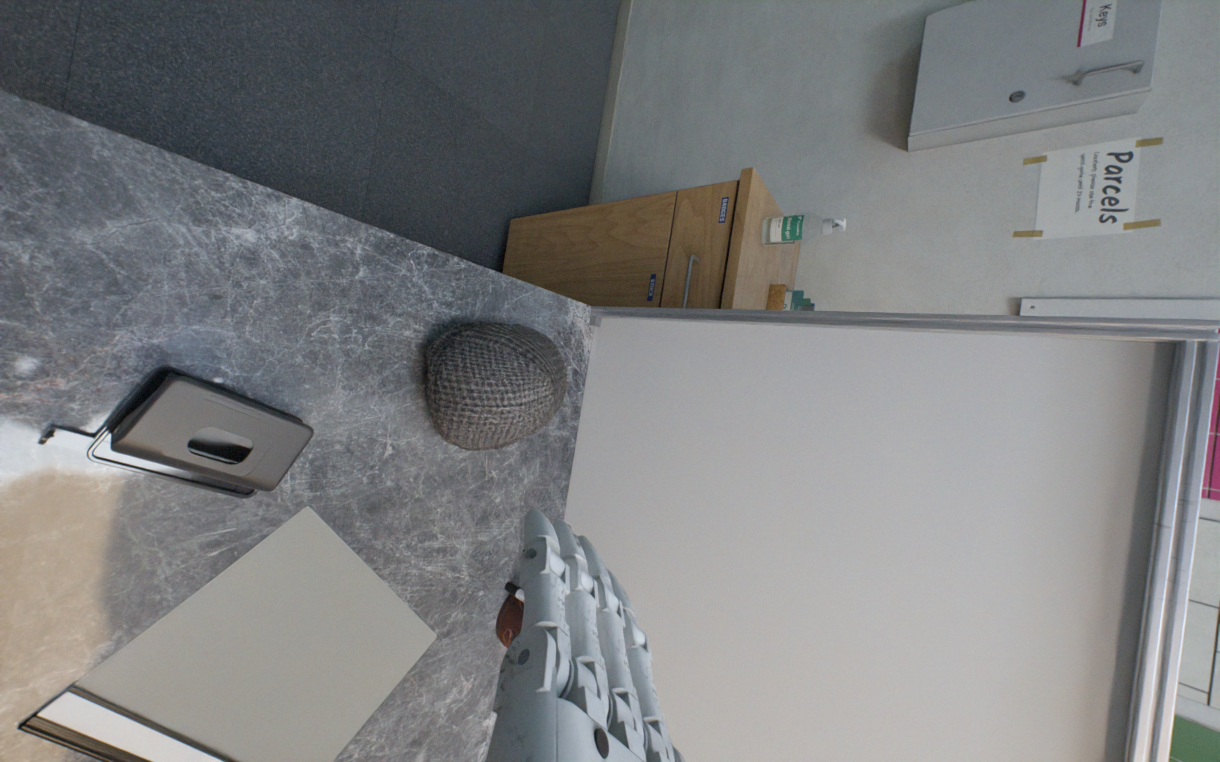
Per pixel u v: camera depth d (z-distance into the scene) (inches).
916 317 20.01
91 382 13.61
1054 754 16.38
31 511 12.95
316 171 41.00
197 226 15.13
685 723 25.34
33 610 13.19
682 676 25.78
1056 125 37.57
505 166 58.09
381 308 20.45
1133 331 15.87
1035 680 16.90
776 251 42.80
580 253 47.20
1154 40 32.51
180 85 33.31
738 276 35.54
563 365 24.52
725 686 24.17
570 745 3.63
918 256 42.98
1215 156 32.20
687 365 27.97
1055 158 37.58
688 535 26.57
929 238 42.59
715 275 36.83
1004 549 17.87
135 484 14.62
